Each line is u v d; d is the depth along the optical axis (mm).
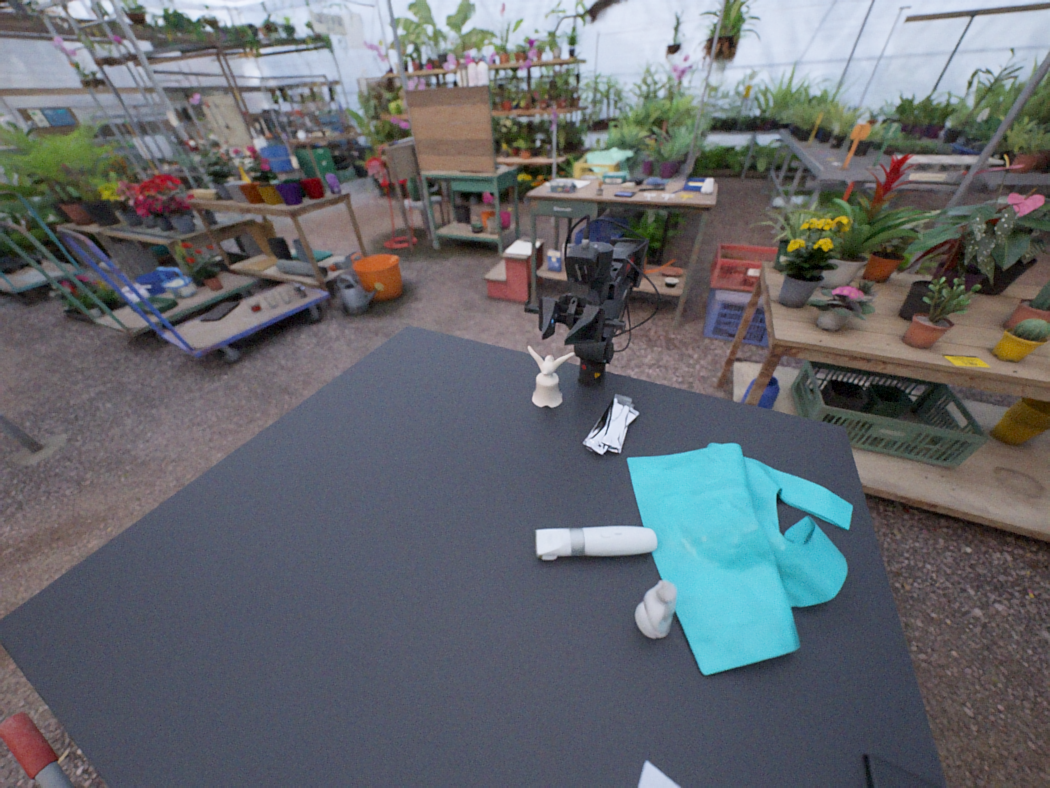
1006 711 1000
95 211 3613
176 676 444
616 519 581
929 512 1461
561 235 4449
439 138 3443
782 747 375
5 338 2975
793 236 1522
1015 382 978
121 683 441
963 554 1329
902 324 1193
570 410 783
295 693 426
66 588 533
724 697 407
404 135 6785
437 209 5770
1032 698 1016
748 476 607
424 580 520
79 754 1011
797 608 472
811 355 1153
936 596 1226
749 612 441
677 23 4857
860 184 2898
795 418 736
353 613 490
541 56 5099
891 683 410
